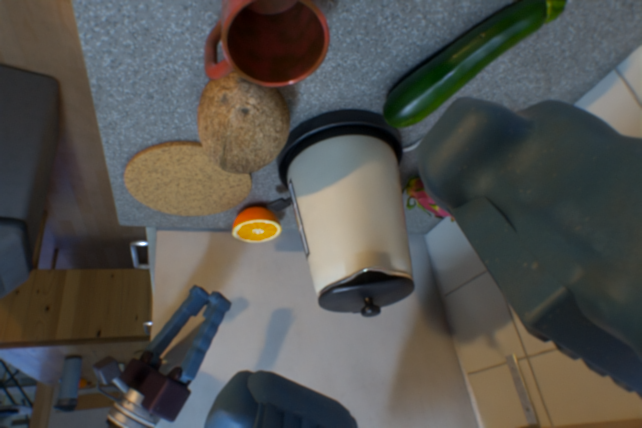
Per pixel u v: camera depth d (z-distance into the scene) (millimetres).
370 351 726
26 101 1355
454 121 58
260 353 667
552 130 52
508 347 646
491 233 51
